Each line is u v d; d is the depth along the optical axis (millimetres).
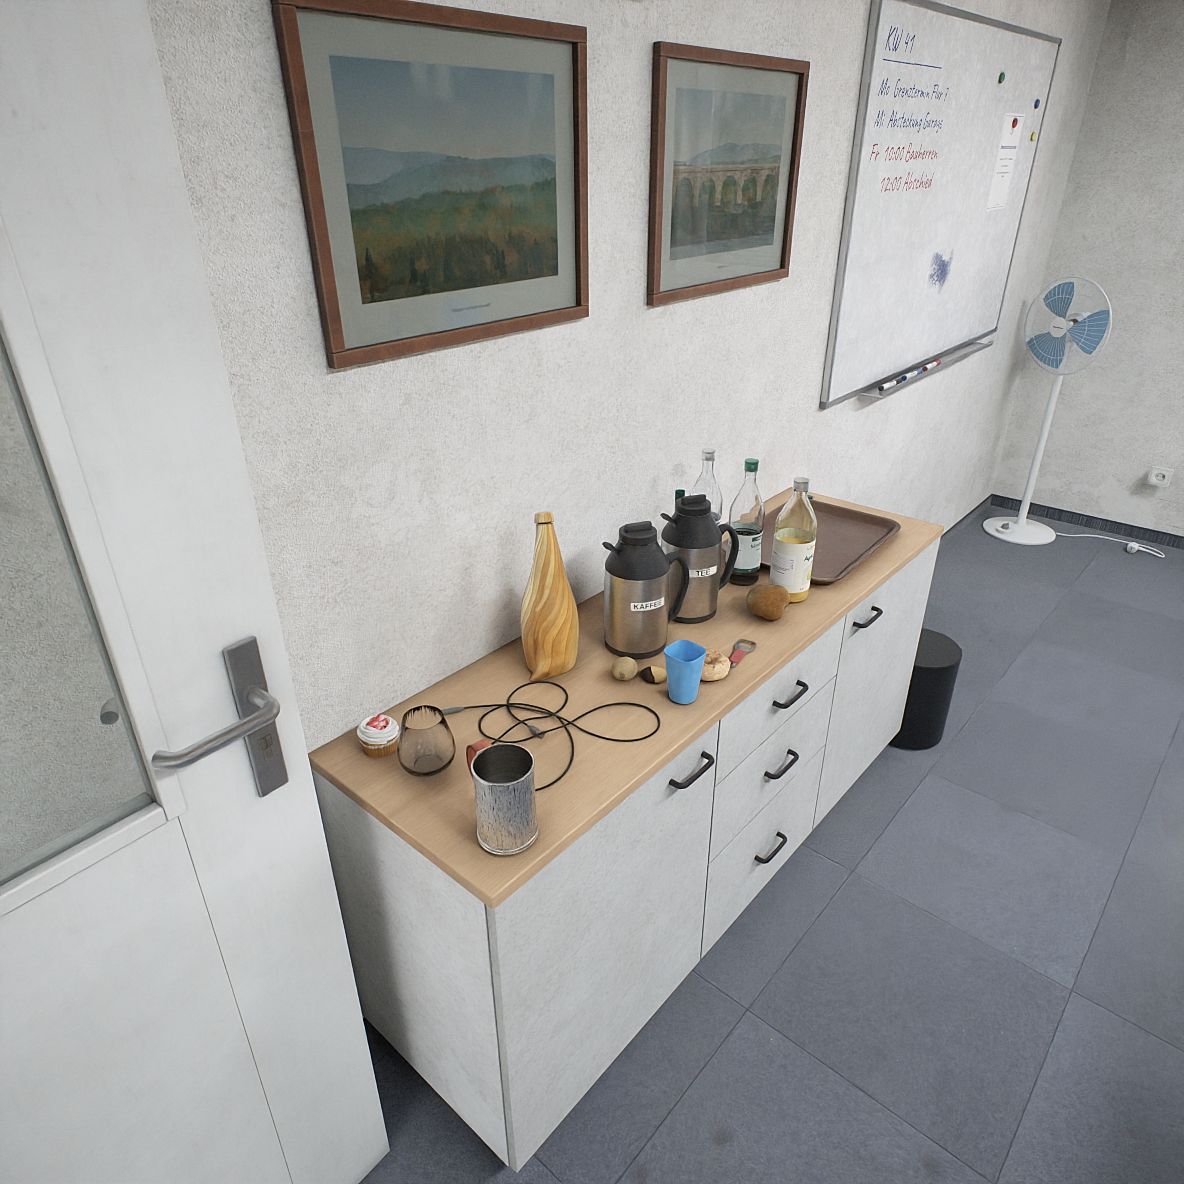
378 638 1393
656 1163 1483
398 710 1451
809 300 2162
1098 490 3870
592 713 1438
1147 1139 1516
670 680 1444
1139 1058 1649
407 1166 1483
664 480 1904
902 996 1770
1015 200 3073
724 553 2010
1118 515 3852
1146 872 2069
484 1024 1258
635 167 1518
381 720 1349
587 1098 1585
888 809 2271
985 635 3081
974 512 4033
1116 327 3599
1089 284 3609
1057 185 3453
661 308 1702
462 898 1151
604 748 1353
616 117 1444
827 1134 1524
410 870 1238
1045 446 3953
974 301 3074
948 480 3571
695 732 1396
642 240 1593
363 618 1356
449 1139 1522
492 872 1121
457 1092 1445
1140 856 2116
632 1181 1458
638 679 1530
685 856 1530
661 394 1793
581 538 1734
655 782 1346
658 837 1418
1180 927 1924
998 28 2492
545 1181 1459
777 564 1757
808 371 2280
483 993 1219
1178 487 3657
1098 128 3402
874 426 2758
